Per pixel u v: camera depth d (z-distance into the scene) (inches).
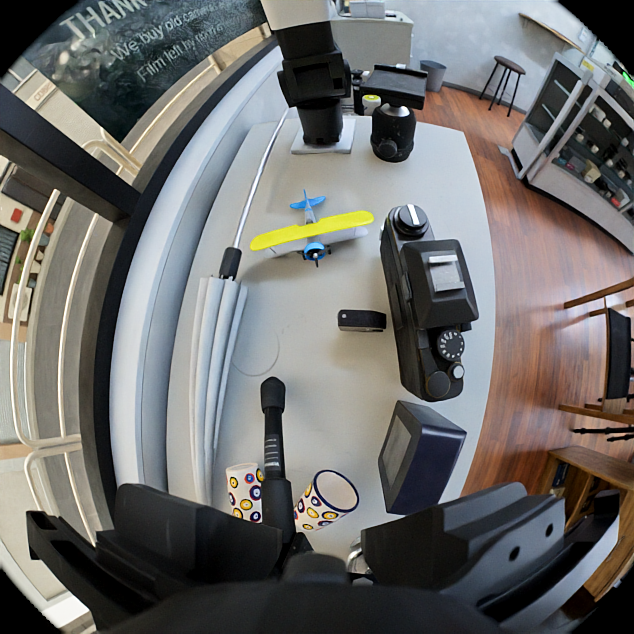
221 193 10.92
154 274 8.85
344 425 7.99
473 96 40.40
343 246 9.07
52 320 72.93
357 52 24.76
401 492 4.15
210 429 7.77
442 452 4.14
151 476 8.47
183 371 9.58
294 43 3.70
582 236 28.36
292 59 4.44
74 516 53.31
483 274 7.81
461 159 8.73
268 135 11.24
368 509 7.19
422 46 29.52
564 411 25.39
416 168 9.08
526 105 31.13
